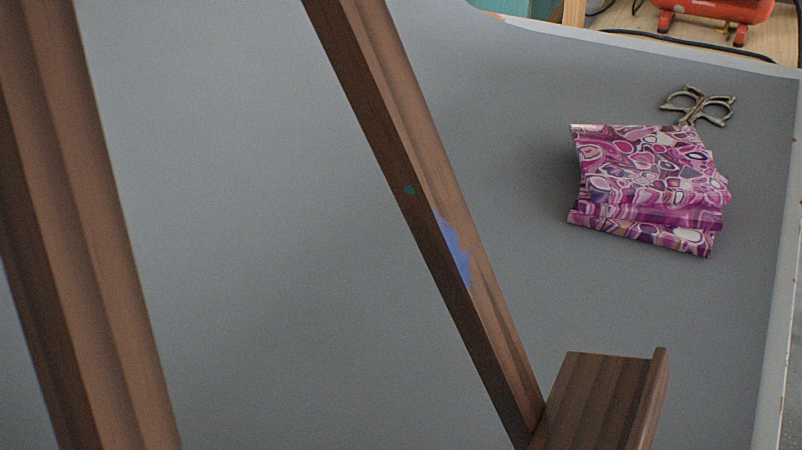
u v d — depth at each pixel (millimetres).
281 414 446
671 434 435
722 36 2146
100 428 140
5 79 121
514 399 324
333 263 550
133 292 147
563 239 573
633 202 580
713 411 447
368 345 489
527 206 606
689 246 557
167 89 566
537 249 564
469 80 767
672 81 774
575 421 344
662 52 830
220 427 438
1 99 122
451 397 456
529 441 348
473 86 759
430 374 470
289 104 650
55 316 134
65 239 132
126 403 145
